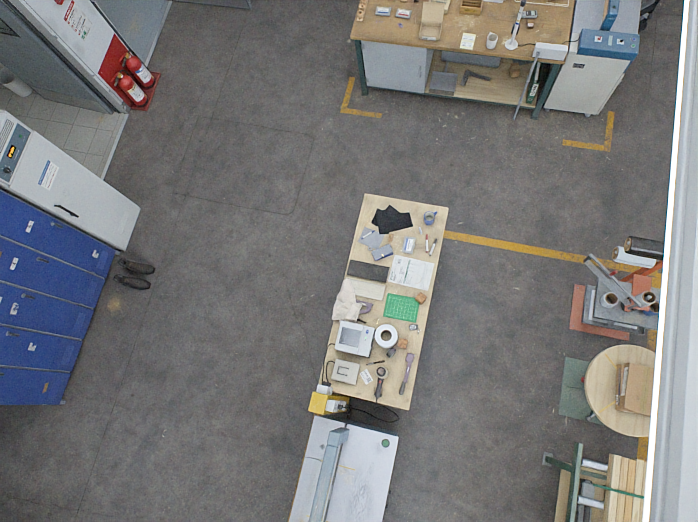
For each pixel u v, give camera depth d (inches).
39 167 147.38
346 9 216.66
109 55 196.42
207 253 192.47
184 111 211.87
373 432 137.50
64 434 179.45
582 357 166.10
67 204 161.05
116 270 195.02
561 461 145.00
